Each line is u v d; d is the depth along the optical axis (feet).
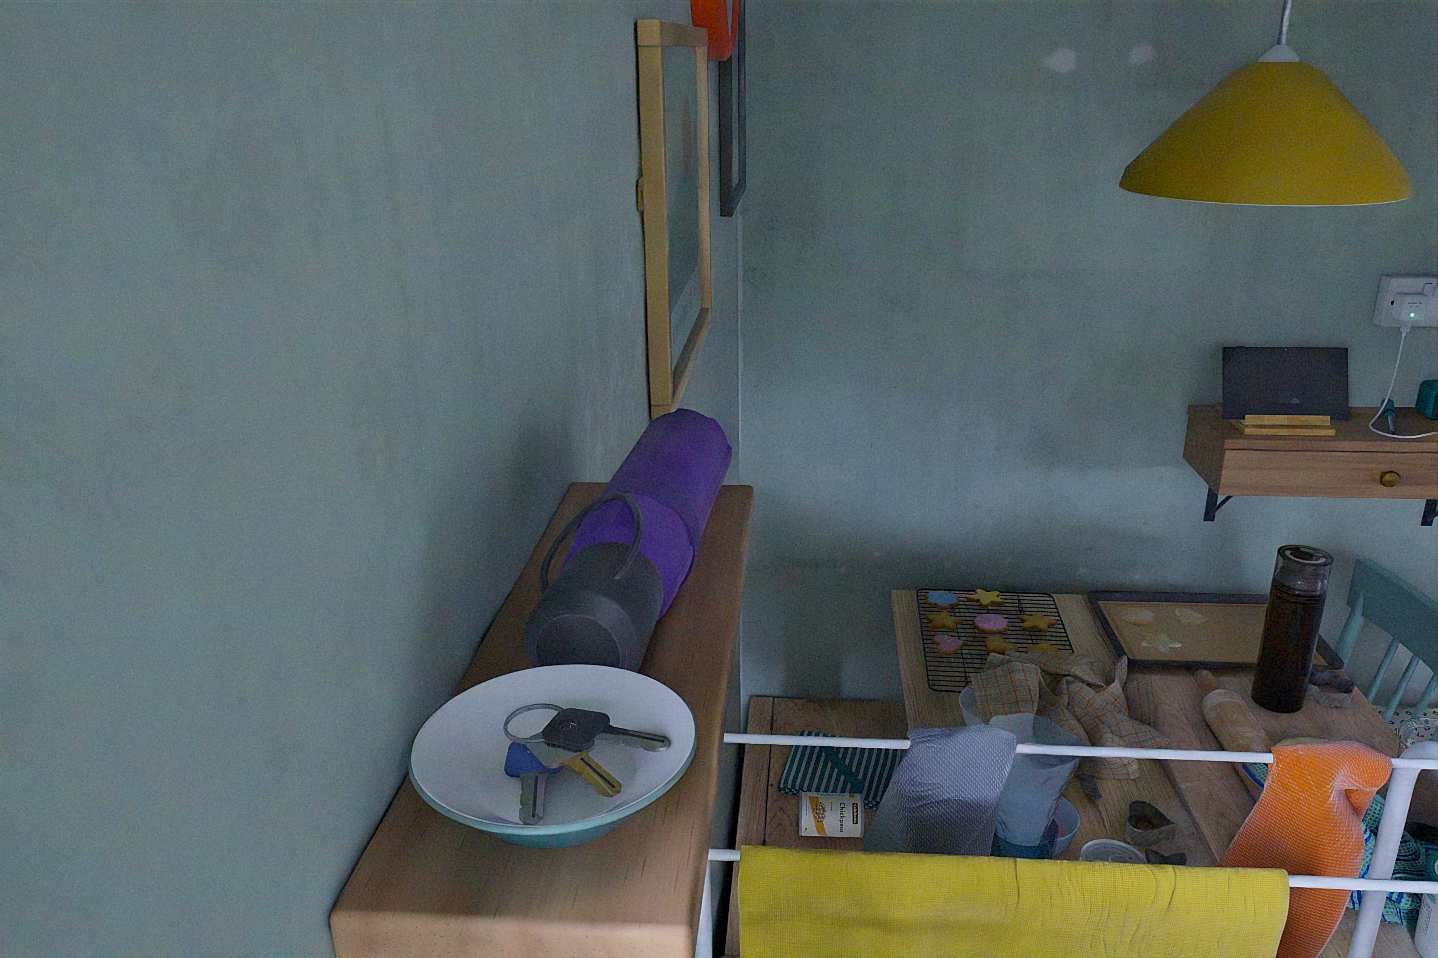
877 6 6.150
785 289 6.752
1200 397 6.794
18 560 0.627
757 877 2.311
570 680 1.287
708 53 4.161
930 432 7.006
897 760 6.922
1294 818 2.610
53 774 0.660
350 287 1.070
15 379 0.622
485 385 1.521
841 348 6.856
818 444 7.092
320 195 1.002
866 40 6.216
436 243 1.313
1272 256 6.465
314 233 0.991
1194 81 6.163
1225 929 2.259
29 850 0.641
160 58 0.755
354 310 1.080
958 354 6.813
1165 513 7.079
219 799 0.847
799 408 7.016
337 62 1.033
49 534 0.652
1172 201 6.398
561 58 1.944
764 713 7.518
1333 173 3.859
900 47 6.216
